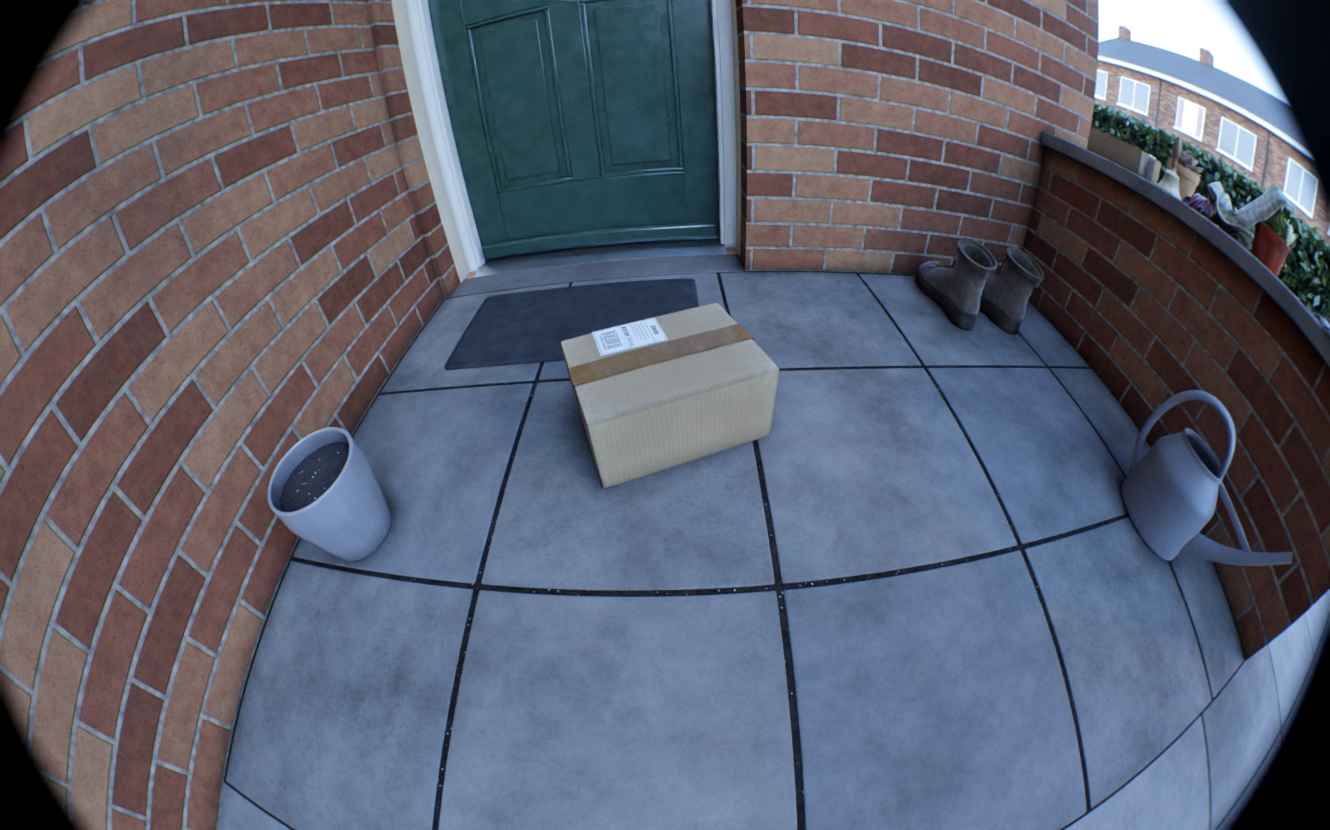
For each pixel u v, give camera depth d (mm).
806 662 470
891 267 1168
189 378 410
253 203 499
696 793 367
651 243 1395
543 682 477
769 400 689
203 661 349
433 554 621
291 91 502
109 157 168
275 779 315
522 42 921
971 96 756
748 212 1089
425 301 1165
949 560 537
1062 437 661
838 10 672
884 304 1051
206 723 304
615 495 687
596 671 487
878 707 409
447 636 522
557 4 840
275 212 560
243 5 275
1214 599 283
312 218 667
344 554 579
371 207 865
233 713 368
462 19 840
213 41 260
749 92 859
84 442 209
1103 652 351
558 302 1154
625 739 421
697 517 645
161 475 348
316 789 325
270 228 556
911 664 440
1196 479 330
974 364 851
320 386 740
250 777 302
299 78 509
